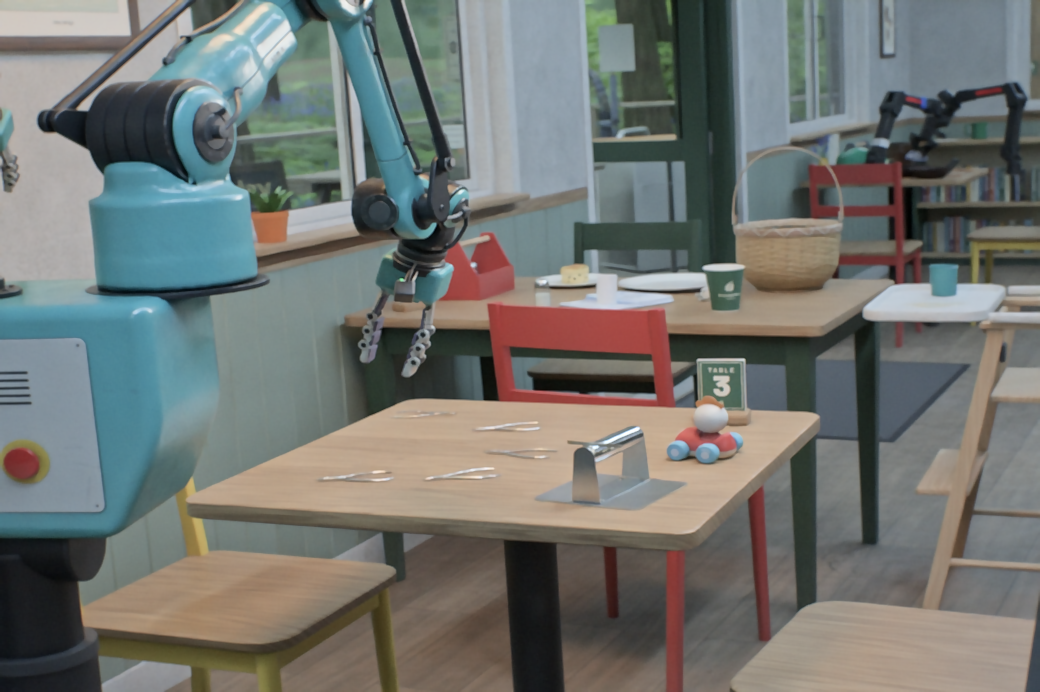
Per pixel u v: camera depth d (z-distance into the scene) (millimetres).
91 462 1512
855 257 6977
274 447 3721
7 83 2917
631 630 3615
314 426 3872
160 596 2675
